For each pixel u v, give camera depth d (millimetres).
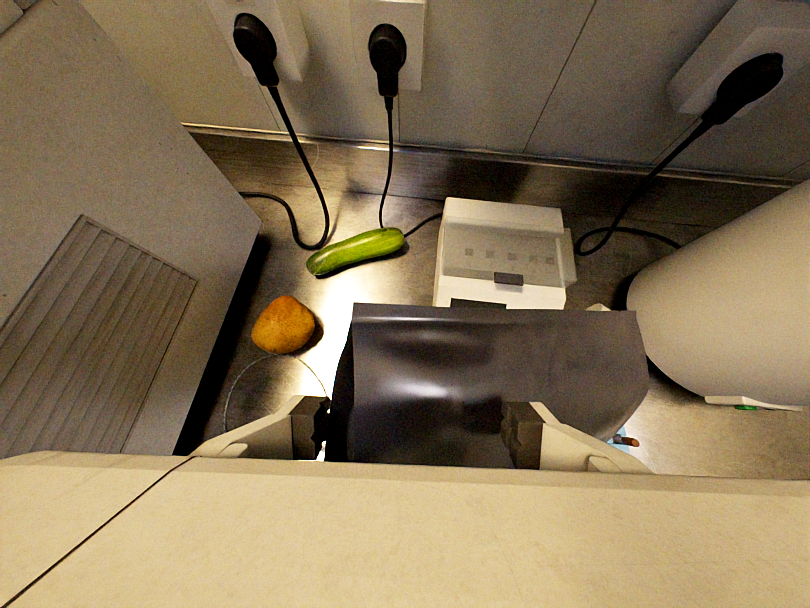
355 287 428
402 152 406
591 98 327
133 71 234
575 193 441
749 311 257
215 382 373
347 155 423
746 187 393
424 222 471
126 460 57
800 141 346
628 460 69
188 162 297
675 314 326
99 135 215
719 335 286
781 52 231
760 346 258
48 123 186
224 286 373
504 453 110
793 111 315
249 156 448
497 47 291
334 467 56
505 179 431
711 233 323
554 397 127
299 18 279
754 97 250
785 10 227
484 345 111
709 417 362
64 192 198
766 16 223
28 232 183
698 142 362
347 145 408
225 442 74
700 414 363
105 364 236
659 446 348
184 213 299
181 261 302
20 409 187
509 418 99
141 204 253
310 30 296
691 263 318
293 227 461
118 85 224
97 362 231
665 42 272
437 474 54
